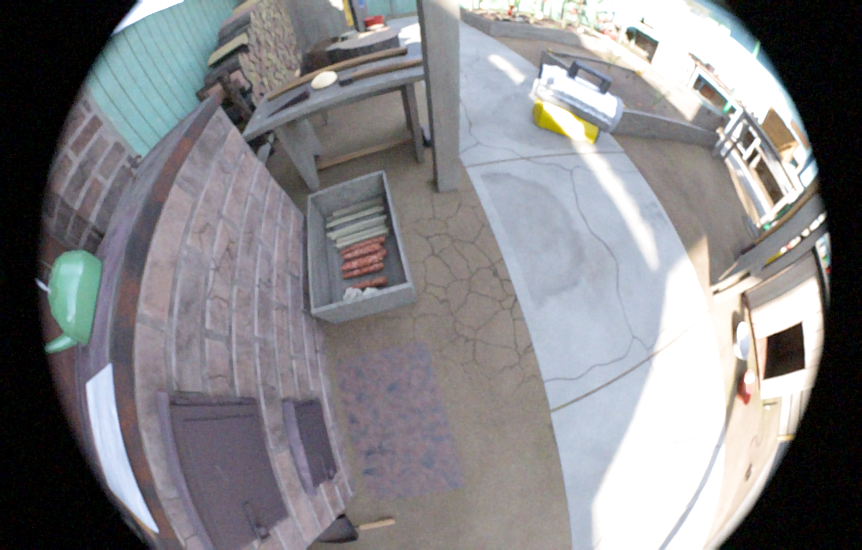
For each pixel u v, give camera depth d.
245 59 0.788
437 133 0.731
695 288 0.753
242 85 0.816
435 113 0.656
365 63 0.770
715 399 0.515
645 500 0.422
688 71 1.489
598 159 1.073
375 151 1.135
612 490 0.494
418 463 0.637
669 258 0.828
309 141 1.028
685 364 0.634
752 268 0.422
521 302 0.821
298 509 0.316
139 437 0.089
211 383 0.281
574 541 0.418
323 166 1.121
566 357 0.733
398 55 0.770
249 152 0.527
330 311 0.704
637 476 0.492
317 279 0.777
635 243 0.871
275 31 1.052
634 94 1.169
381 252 0.887
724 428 0.419
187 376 0.231
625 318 0.757
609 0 2.150
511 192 1.001
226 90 0.749
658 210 0.932
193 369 0.250
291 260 0.716
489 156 1.092
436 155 0.823
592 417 0.637
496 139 1.141
